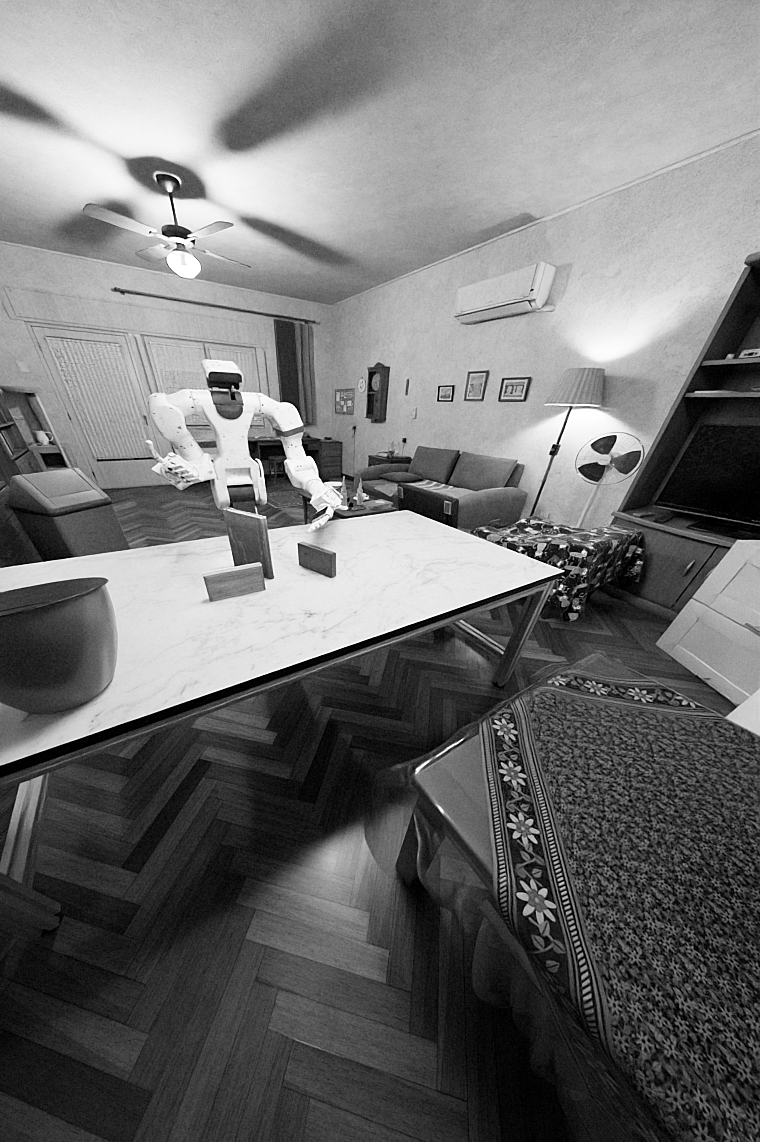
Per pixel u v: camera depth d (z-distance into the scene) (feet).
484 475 10.440
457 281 10.314
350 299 14.516
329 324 16.116
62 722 1.835
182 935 2.578
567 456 9.185
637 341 7.339
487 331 10.000
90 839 3.118
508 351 9.666
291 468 4.965
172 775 3.673
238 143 6.071
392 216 8.212
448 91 4.934
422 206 7.762
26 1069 2.045
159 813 3.332
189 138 5.996
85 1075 2.033
